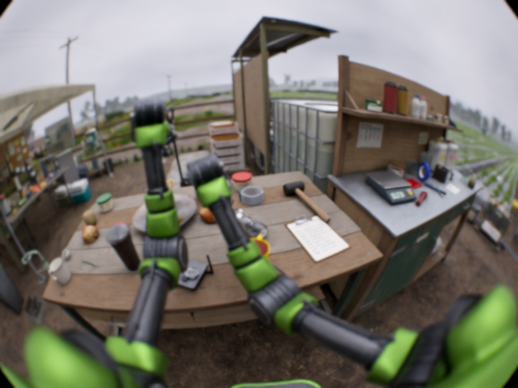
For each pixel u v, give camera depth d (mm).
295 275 594
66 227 1996
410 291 1172
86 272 545
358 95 903
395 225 684
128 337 190
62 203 2487
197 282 555
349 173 1123
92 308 424
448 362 68
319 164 1214
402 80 903
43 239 1675
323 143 1081
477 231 1484
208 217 828
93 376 62
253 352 965
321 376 771
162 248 417
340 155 1020
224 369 852
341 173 1076
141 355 177
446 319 117
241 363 895
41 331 57
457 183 978
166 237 440
